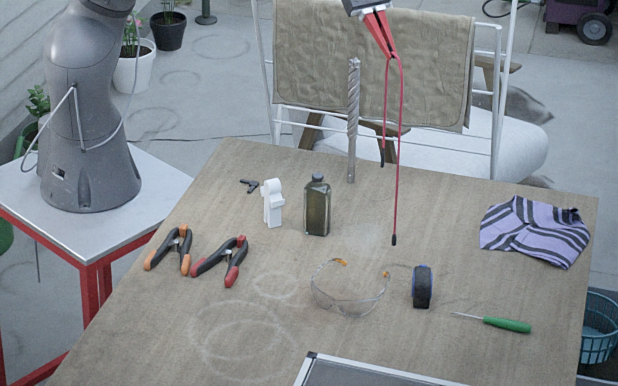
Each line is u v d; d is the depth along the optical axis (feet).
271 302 7.605
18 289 12.305
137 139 15.198
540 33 18.128
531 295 7.650
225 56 17.455
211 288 7.745
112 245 8.544
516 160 12.048
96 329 7.366
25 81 14.645
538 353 7.127
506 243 8.172
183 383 6.908
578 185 14.100
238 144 9.483
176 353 7.153
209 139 15.187
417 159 11.872
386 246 8.169
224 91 16.420
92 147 8.844
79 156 8.861
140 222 8.816
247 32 18.238
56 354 11.358
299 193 8.805
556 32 18.062
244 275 7.874
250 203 8.684
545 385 6.867
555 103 16.023
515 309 7.519
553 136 15.193
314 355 7.088
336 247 8.163
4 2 13.918
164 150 14.936
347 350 7.168
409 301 7.604
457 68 9.170
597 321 11.110
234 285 7.774
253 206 8.646
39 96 13.915
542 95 16.242
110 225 8.781
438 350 7.161
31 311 11.967
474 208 8.600
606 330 10.917
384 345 7.208
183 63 17.246
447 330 7.334
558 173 14.356
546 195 8.753
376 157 12.053
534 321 7.407
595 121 15.550
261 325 7.393
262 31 18.269
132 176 9.143
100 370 7.016
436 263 7.982
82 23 8.644
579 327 7.348
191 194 8.802
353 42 9.395
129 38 16.103
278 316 7.474
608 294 10.981
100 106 8.692
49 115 9.337
